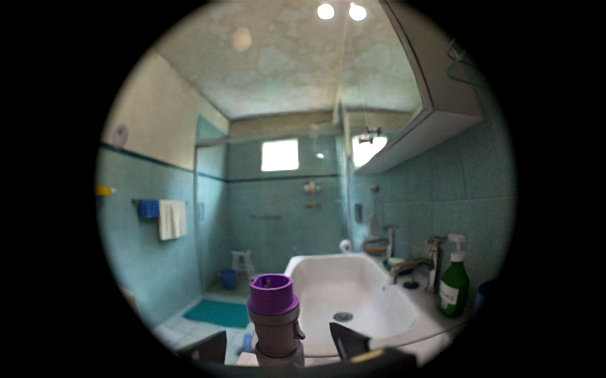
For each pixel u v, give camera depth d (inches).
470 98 9.64
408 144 16.96
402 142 16.41
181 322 48.71
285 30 51.44
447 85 9.81
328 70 76.12
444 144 15.60
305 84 87.04
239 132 122.07
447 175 15.62
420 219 21.44
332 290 29.47
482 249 10.33
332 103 107.19
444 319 9.72
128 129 41.26
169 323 45.60
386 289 20.32
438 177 17.25
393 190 30.42
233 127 122.71
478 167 11.10
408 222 24.91
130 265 38.83
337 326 4.42
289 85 87.19
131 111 41.19
